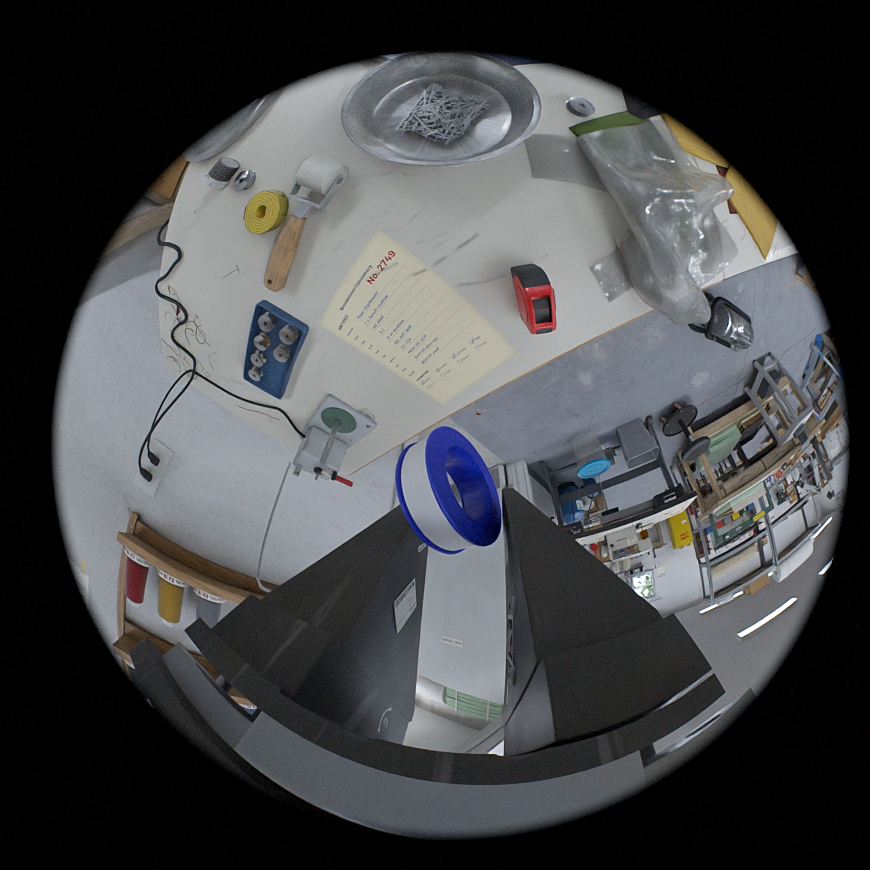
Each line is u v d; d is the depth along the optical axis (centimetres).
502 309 21.4
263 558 33.9
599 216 10.5
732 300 38.4
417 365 28.1
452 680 113.6
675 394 111.3
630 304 17.8
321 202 9.3
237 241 10.1
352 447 44.4
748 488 66.9
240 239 10.1
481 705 102.9
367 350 26.0
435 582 182.7
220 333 19.5
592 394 123.5
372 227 13.7
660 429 145.4
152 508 15.5
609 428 149.5
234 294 15.6
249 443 40.4
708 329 49.7
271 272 13.6
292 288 17.6
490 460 190.4
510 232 14.2
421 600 7.0
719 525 110.4
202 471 28.6
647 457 133.6
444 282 19.1
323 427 37.4
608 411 134.5
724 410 110.8
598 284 17.0
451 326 23.5
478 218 13.3
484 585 147.4
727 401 101.2
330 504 53.2
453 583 168.4
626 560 125.2
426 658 141.4
